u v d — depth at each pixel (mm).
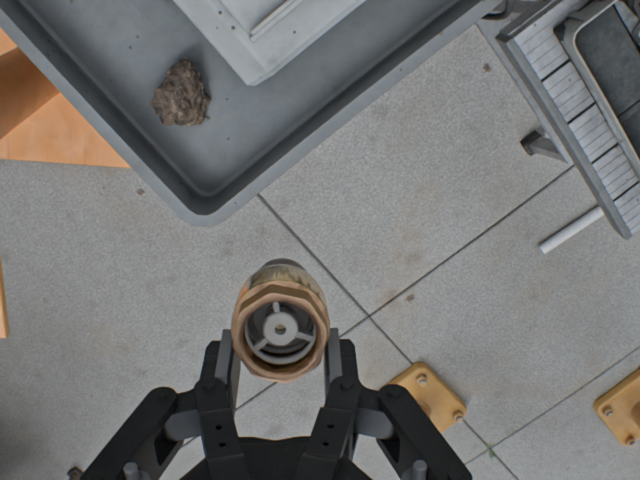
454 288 1639
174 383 1712
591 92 907
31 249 1521
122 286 1579
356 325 1674
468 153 1487
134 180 1466
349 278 1607
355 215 1537
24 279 1555
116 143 570
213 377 262
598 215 1546
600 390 1823
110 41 573
